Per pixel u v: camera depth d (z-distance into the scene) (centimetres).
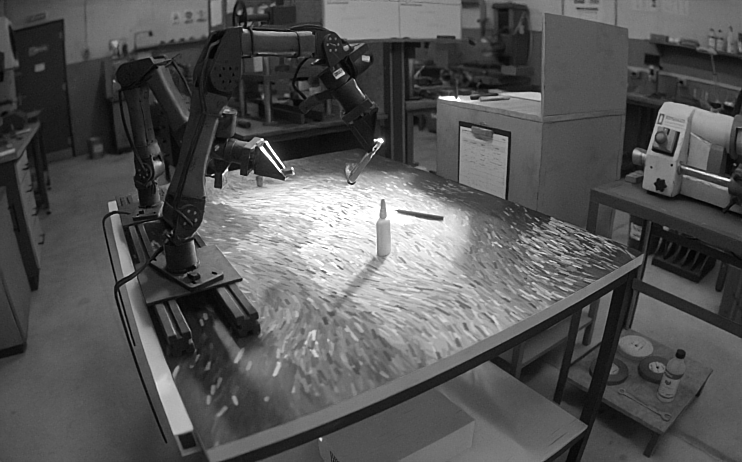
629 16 408.0
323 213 132.4
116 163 541.8
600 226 169.7
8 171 213.4
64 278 258.1
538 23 505.6
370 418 117.8
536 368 183.9
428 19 253.3
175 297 81.6
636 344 167.7
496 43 494.9
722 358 172.4
